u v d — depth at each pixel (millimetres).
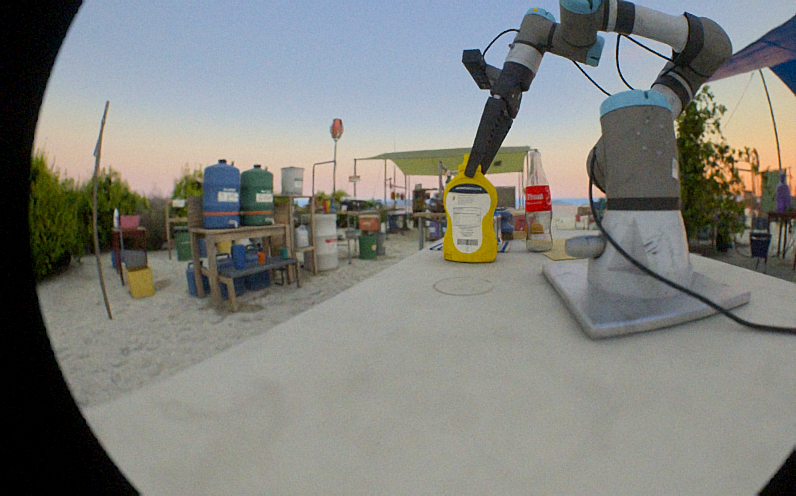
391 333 178
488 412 94
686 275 169
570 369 121
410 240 6142
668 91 271
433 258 468
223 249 3383
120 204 2075
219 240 1536
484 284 305
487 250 421
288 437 64
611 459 51
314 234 2840
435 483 54
